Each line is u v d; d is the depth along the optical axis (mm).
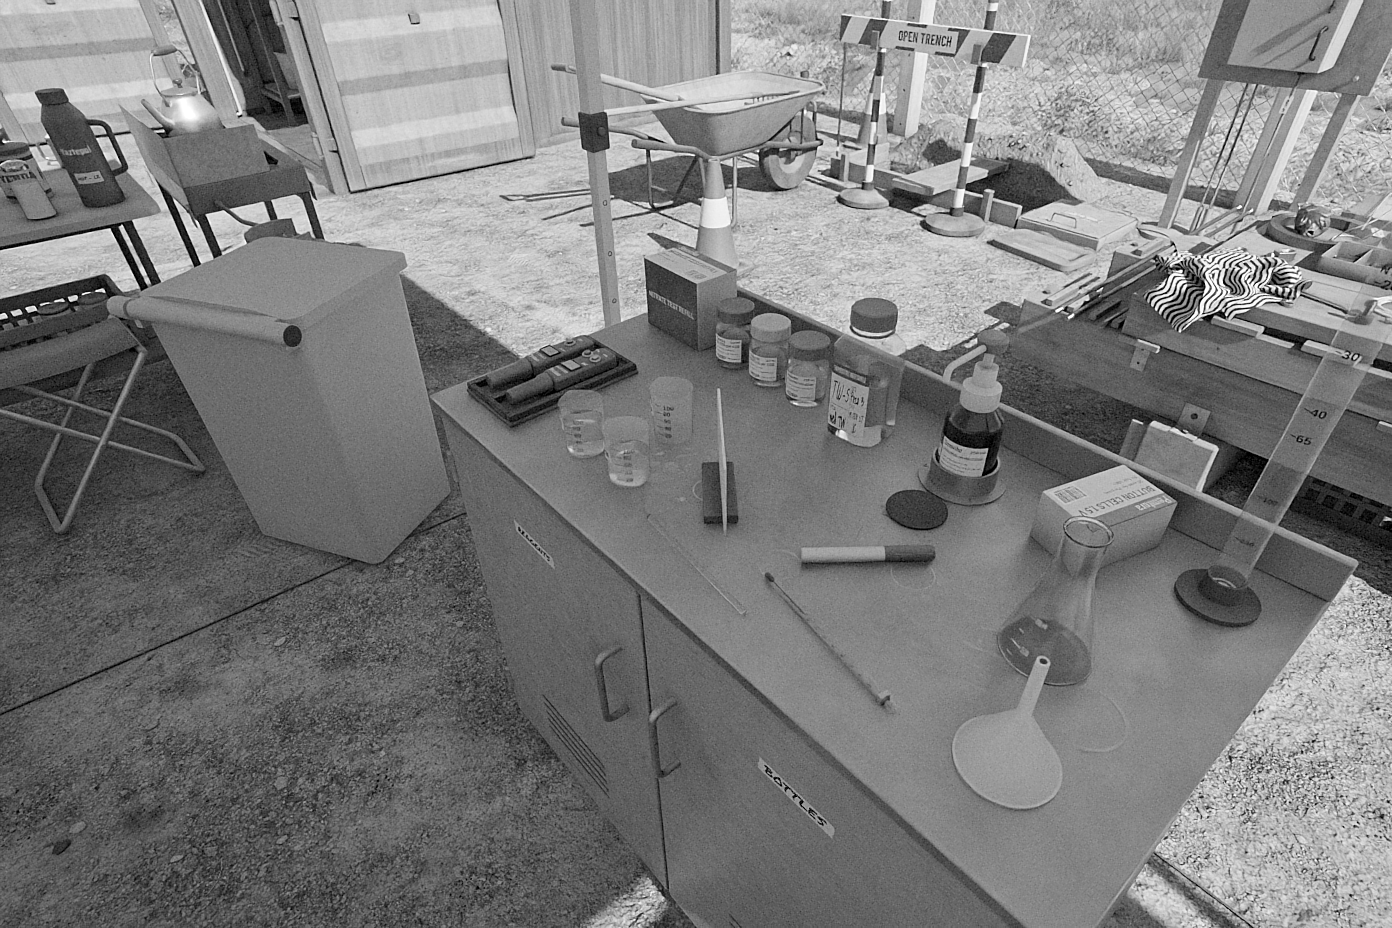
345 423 1744
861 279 3252
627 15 5003
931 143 4414
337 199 4276
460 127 4474
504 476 1006
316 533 1965
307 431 1723
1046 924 528
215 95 5691
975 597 767
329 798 1461
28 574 1969
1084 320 2102
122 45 5305
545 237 3731
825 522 862
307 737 1568
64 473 2309
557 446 991
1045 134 4031
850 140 4858
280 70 5907
